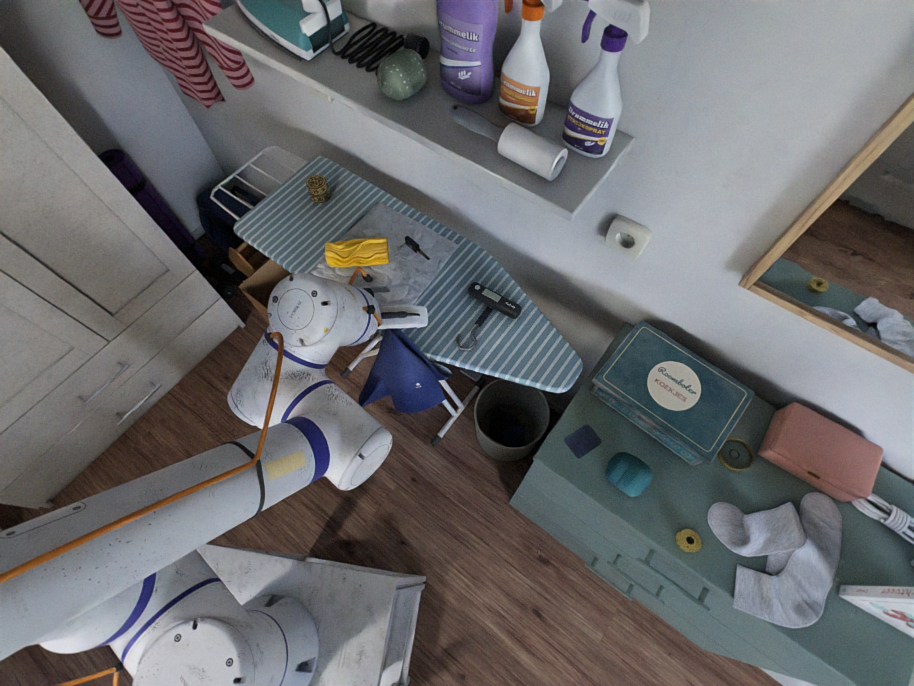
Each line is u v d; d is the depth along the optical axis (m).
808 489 0.963
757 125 0.658
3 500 1.572
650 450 1.008
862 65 0.543
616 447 1.014
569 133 0.753
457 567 1.642
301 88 1.306
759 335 0.940
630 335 1.045
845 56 0.546
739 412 0.959
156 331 1.703
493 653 1.526
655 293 1.036
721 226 0.811
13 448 1.499
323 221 1.246
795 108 0.615
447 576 1.631
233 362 2.027
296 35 0.861
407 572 1.640
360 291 0.721
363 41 0.928
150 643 0.657
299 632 0.848
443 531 1.696
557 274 1.209
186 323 1.797
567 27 0.721
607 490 0.974
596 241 1.030
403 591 1.056
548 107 0.824
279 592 0.930
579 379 1.569
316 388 0.633
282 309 0.619
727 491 0.966
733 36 0.599
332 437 0.586
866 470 0.909
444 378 1.134
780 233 0.754
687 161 0.762
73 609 0.352
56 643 0.604
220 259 2.192
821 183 0.662
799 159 0.657
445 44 0.773
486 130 0.759
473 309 1.110
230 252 1.803
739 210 0.769
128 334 1.615
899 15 0.495
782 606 0.869
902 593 0.753
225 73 1.240
